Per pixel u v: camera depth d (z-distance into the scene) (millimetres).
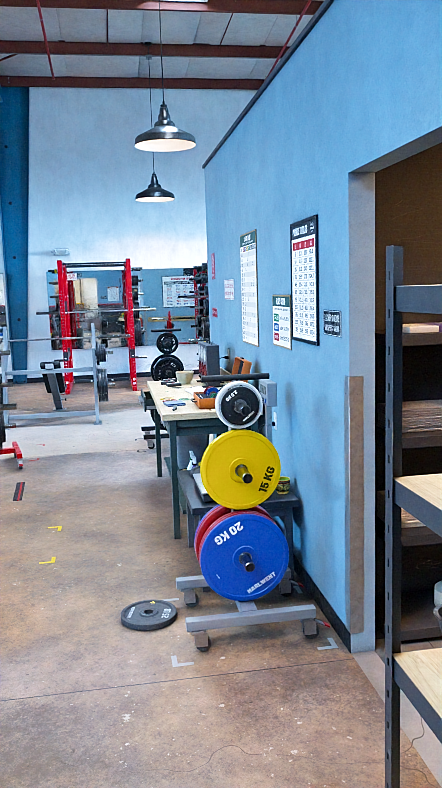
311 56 3363
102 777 2490
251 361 5214
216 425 4836
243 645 3378
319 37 3228
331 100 3111
